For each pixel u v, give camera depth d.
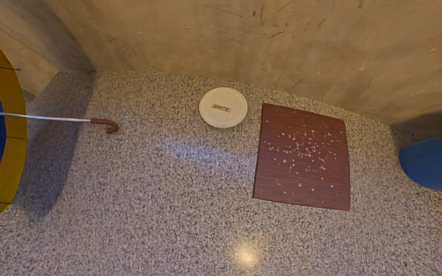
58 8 0.415
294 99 0.585
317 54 0.398
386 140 0.506
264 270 0.392
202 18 0.393
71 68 0.726
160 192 0.485
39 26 0.500
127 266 0.406
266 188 0.464
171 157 0.524
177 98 0.609
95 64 0.672
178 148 0.534
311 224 0.428
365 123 0.538
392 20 0.264
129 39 0.504
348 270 0.364
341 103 0.542
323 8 0.275
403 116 0.463
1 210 0.445
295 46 0.402
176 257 0.416
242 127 0.551
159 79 0.653
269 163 0.490
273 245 0.416
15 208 0.477
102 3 0.371
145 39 0.499
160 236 0.439
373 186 0.448
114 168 0.520
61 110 0.644
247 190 0.476
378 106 0.467
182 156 0.524
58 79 0.742
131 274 0.397
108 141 0.559
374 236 0.390
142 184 0.496
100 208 0.472
